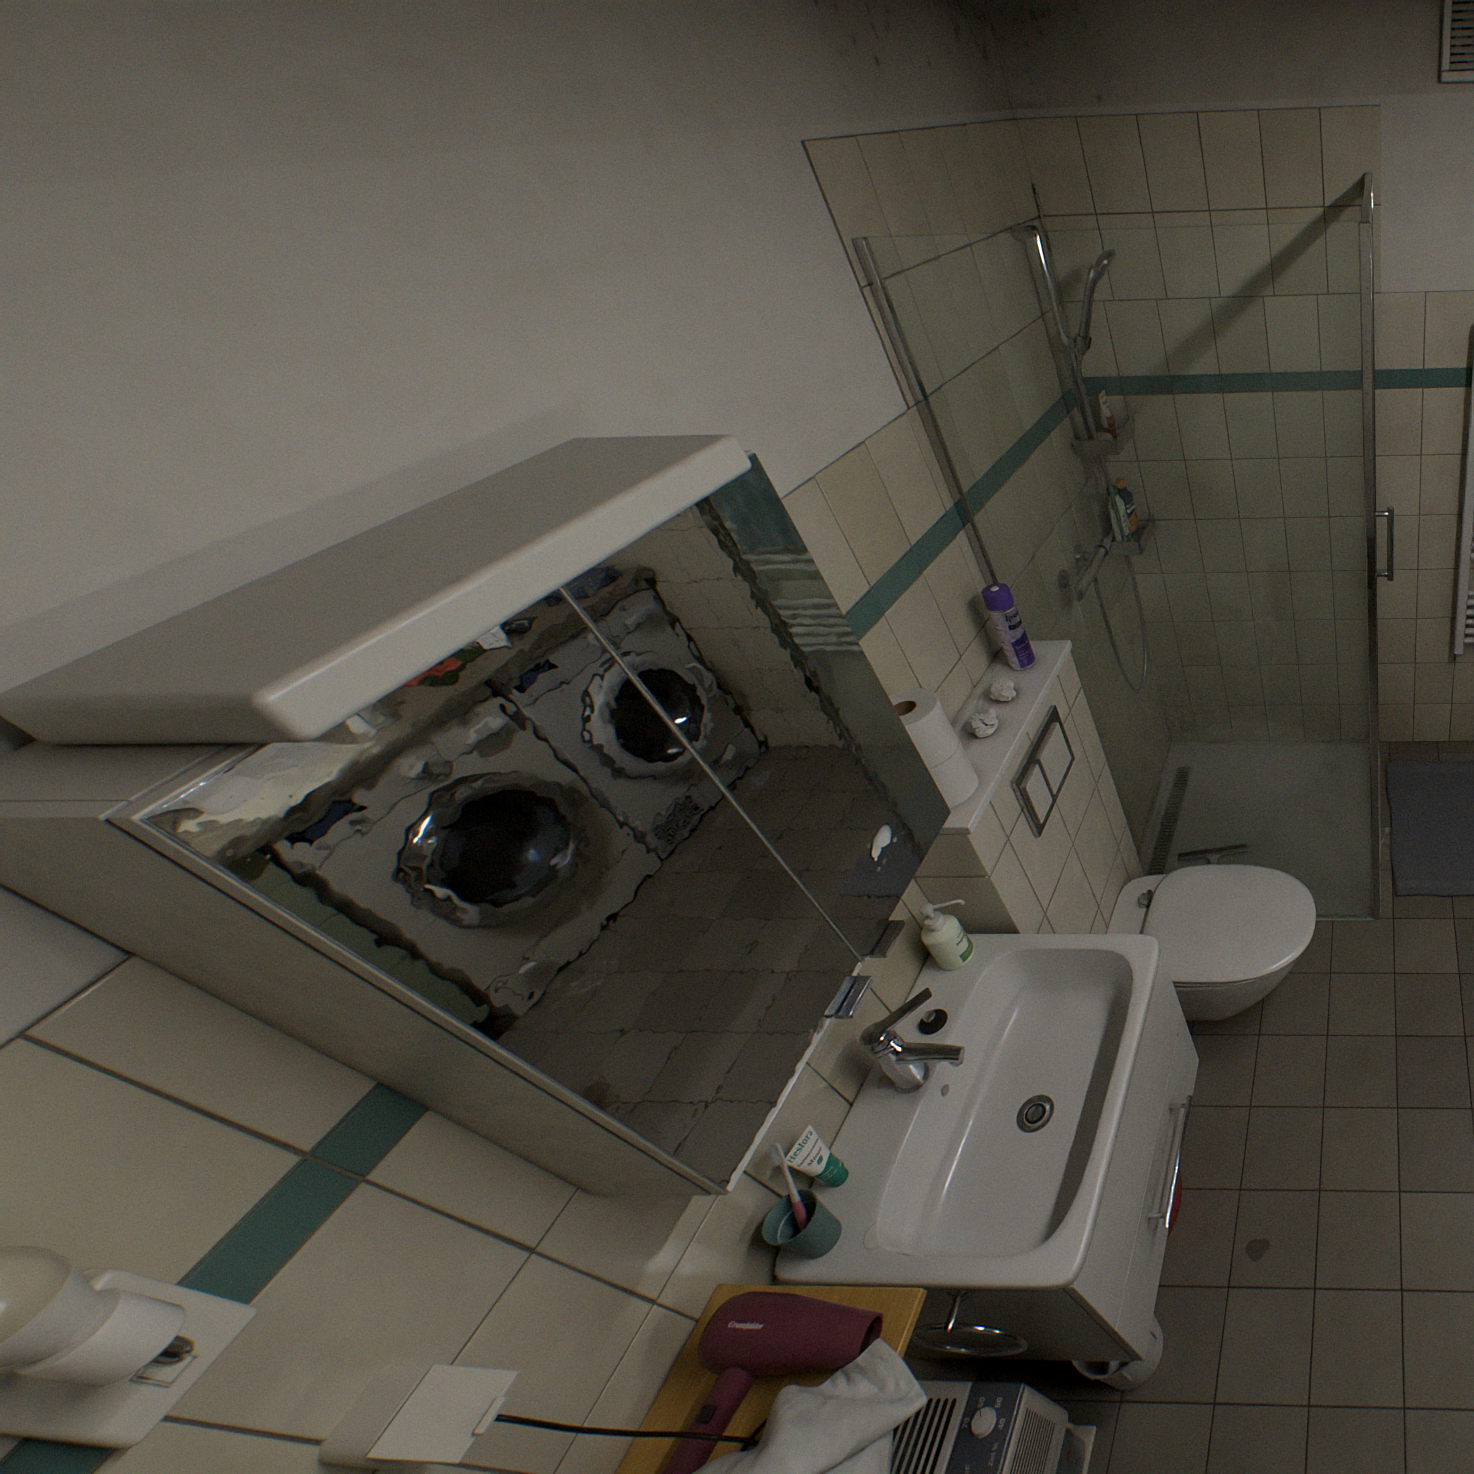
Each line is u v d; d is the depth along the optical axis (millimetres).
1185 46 1784
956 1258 1090
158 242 556
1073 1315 1182
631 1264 892
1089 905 1912
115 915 507
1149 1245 1430
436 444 720
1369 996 2301
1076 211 1995
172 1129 555
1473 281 2085
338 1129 643
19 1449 492
